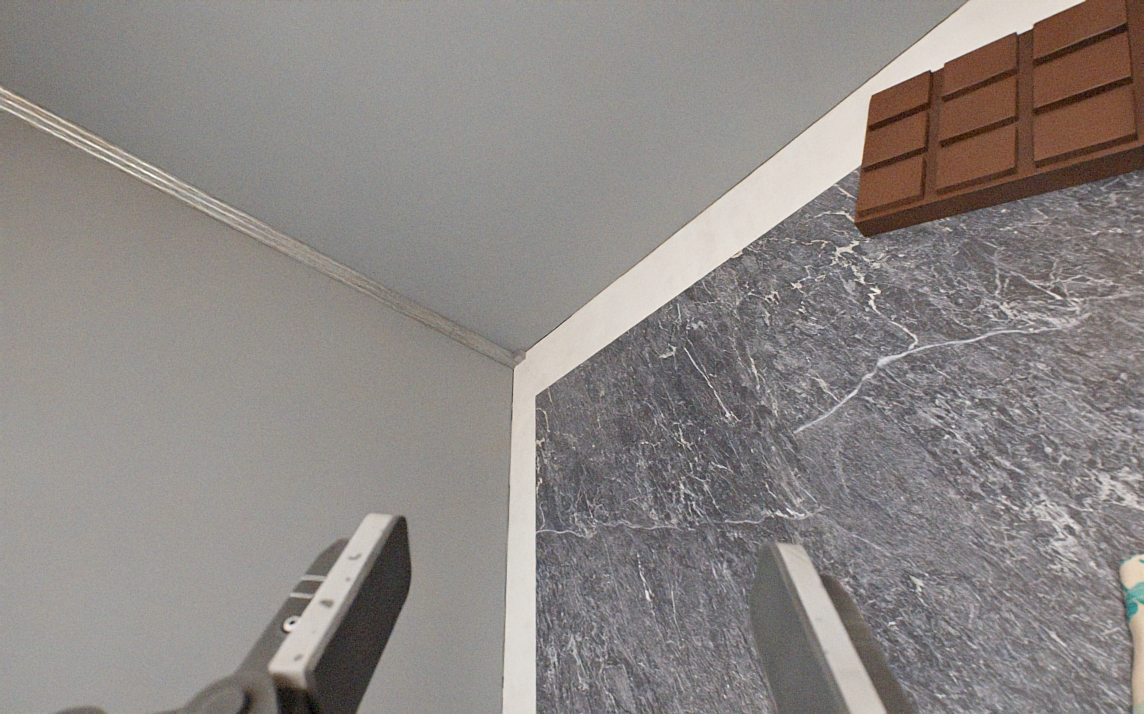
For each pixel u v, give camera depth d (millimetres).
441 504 743
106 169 647
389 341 826
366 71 601
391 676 584
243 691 70
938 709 352
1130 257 377
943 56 571
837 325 529
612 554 624
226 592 518
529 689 634
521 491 819
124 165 657
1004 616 347
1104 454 344
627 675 540
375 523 104
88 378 527
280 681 76
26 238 550
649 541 591
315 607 85
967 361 427
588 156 696
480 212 754
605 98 638
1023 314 412
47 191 587
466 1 553
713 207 759
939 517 397
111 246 606
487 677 662
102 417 519
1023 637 336
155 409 554
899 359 469
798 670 87
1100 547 328
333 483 648
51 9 539
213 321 645
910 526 409
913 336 468
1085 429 356
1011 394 395
